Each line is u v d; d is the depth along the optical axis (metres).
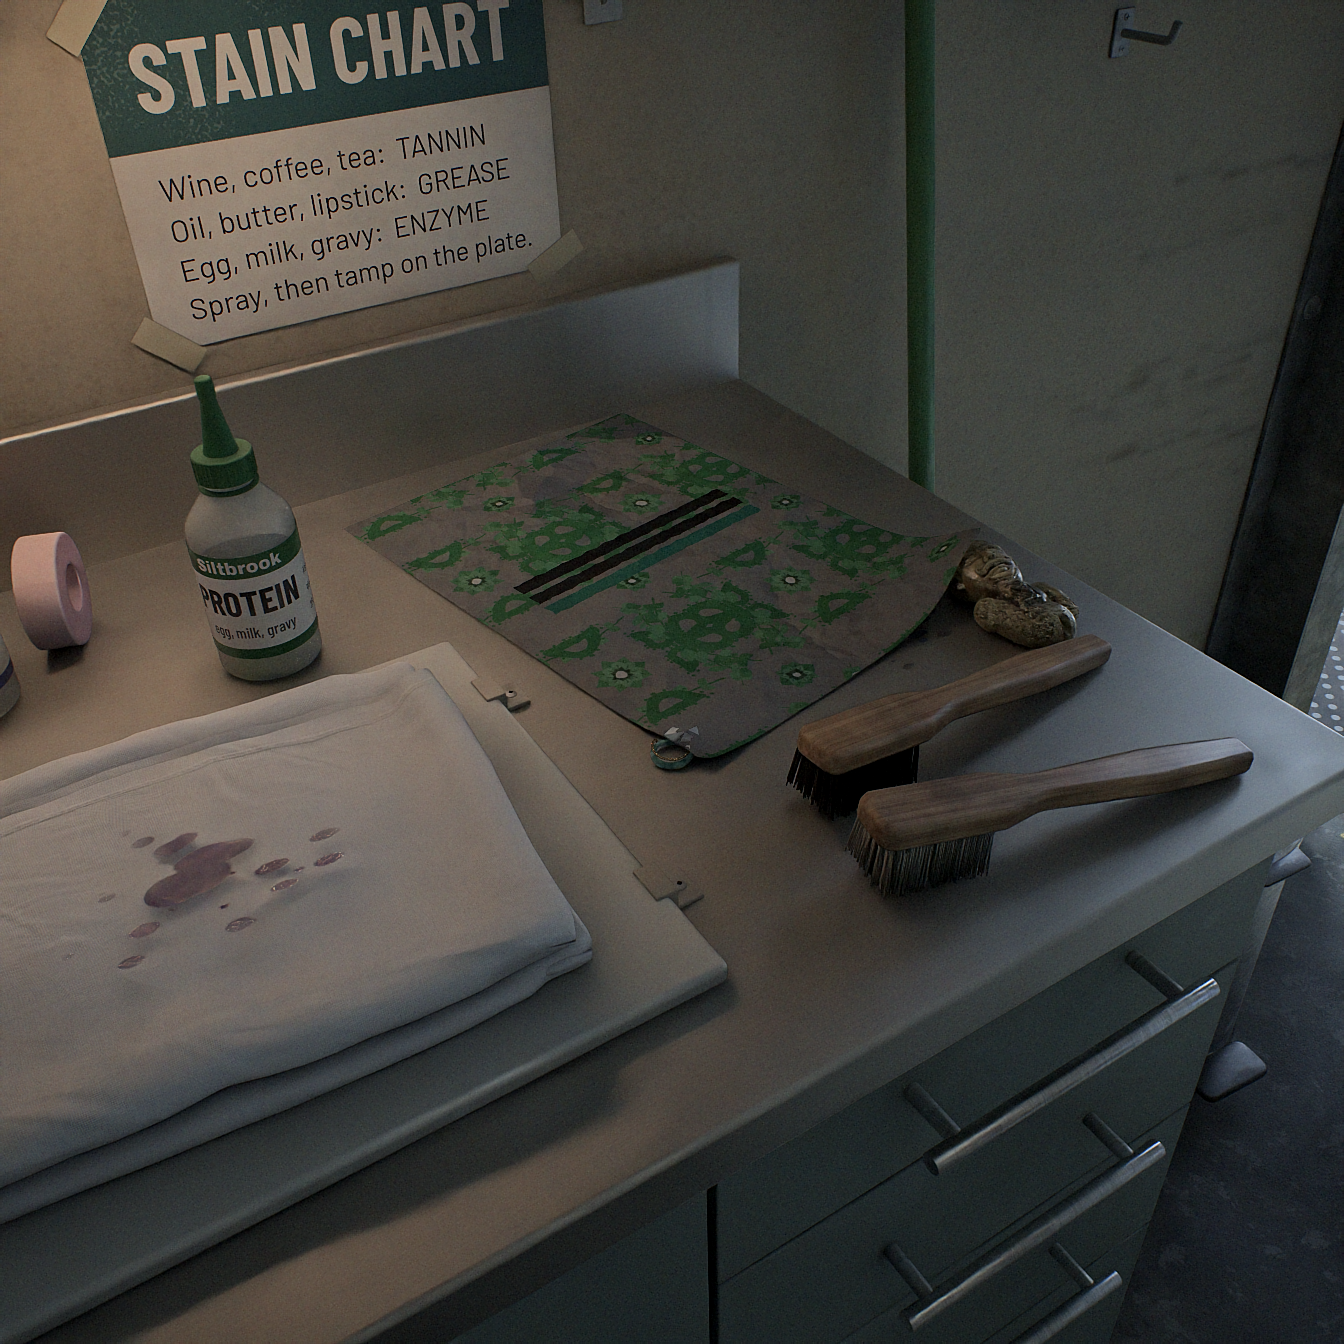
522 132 0.916
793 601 0.815
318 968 0.529
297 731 0.651
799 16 0.989
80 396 0.847
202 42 0.782
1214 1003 0.831
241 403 0.877
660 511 0.911
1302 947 1.711
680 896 0.612
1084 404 1.402
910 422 1.159
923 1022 0.558
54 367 0.830
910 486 0.933
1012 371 1.314
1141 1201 0.953
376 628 0.806
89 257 0.809
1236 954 0.808
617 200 0.984
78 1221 0.477
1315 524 1.642
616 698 0.739
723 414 1.038
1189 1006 0.690
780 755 0.697
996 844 0.638
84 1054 0.498
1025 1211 0.834
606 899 0.599
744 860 0.634
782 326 1.128
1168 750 0.659
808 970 0.578
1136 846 0.634
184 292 0.848
